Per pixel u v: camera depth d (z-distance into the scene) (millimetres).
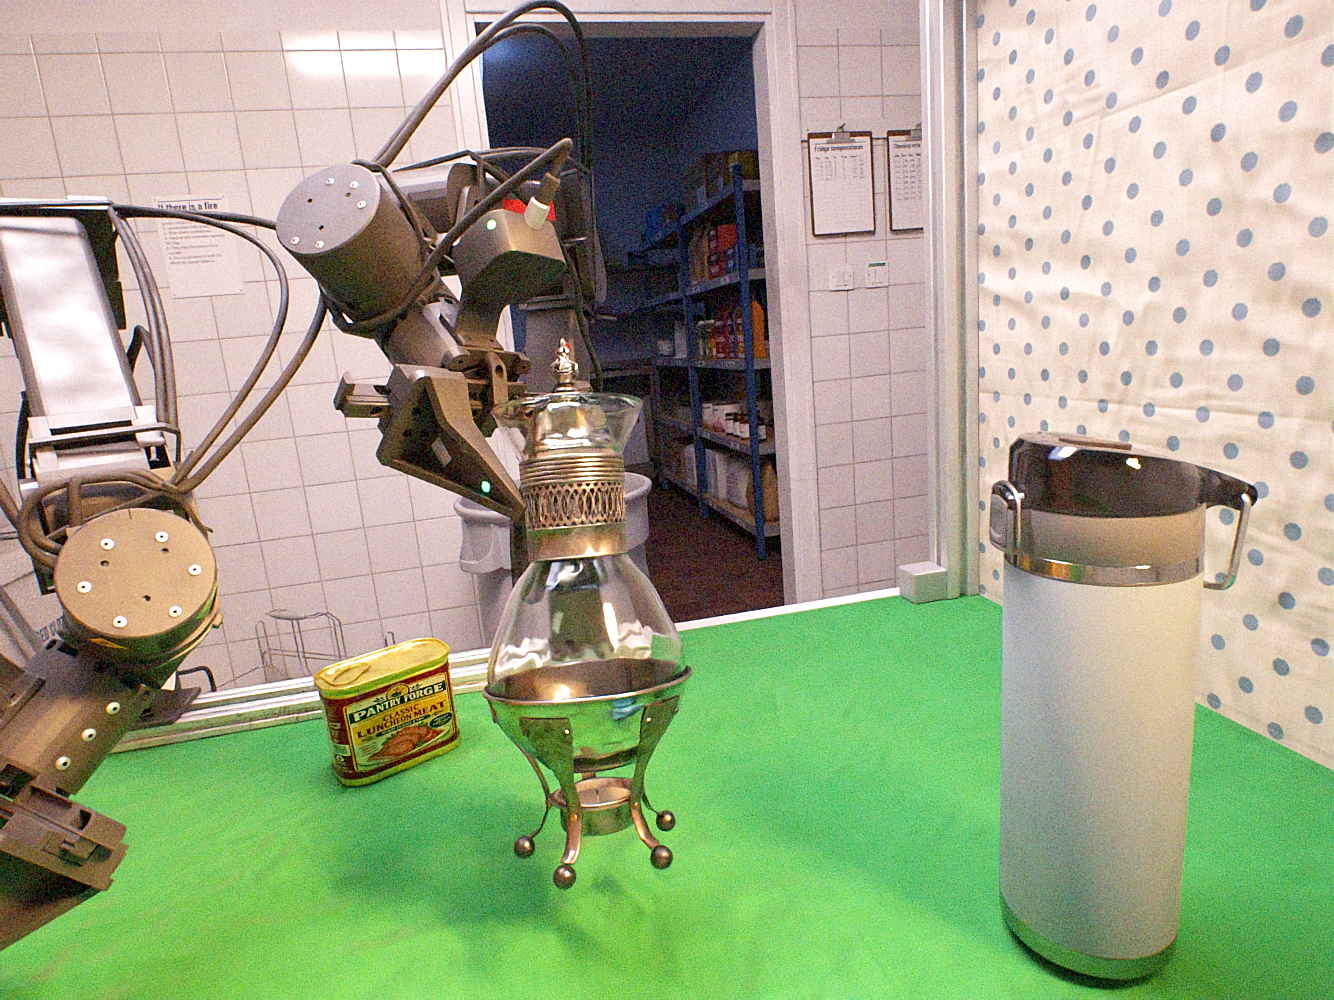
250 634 2354
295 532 2330
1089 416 675
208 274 2149
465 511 1973
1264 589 535
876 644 764
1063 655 332
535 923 433
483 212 415
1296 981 353
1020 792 365
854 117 2491
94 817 322
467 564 1949
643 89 4734
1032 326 731
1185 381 575
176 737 685
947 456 832
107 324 471
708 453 4461
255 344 2212
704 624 866
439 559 2444
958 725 601
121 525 352
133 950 438
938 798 512
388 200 416
